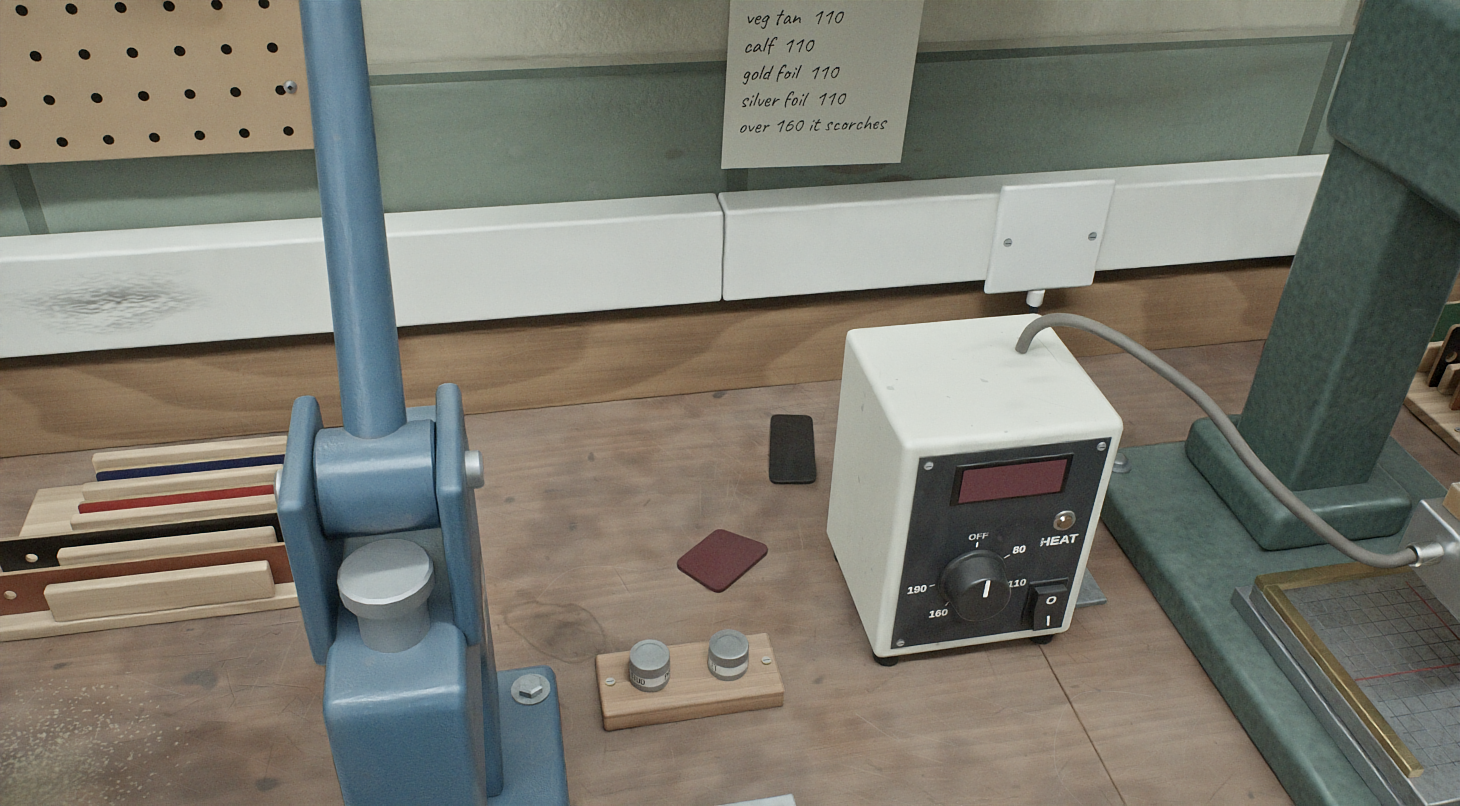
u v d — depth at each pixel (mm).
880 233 842
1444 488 797
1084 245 876
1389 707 610
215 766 620
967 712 665
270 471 761
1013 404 620
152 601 687
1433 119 581
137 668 671
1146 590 748
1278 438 740
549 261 801
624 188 822
